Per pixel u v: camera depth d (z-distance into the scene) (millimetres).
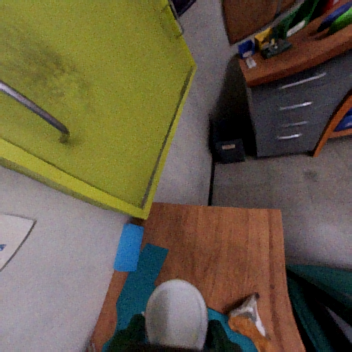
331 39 412
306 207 781
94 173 198
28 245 217
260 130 889
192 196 918
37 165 128
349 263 560
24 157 117
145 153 302
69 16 167
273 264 186
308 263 628
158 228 372
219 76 1091
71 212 301
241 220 261
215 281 222
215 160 1533
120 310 278
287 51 530
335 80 492
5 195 199
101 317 295
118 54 248
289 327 142
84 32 184
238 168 1300
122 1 264
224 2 643
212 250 260
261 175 1119
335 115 597
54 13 152
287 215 835
